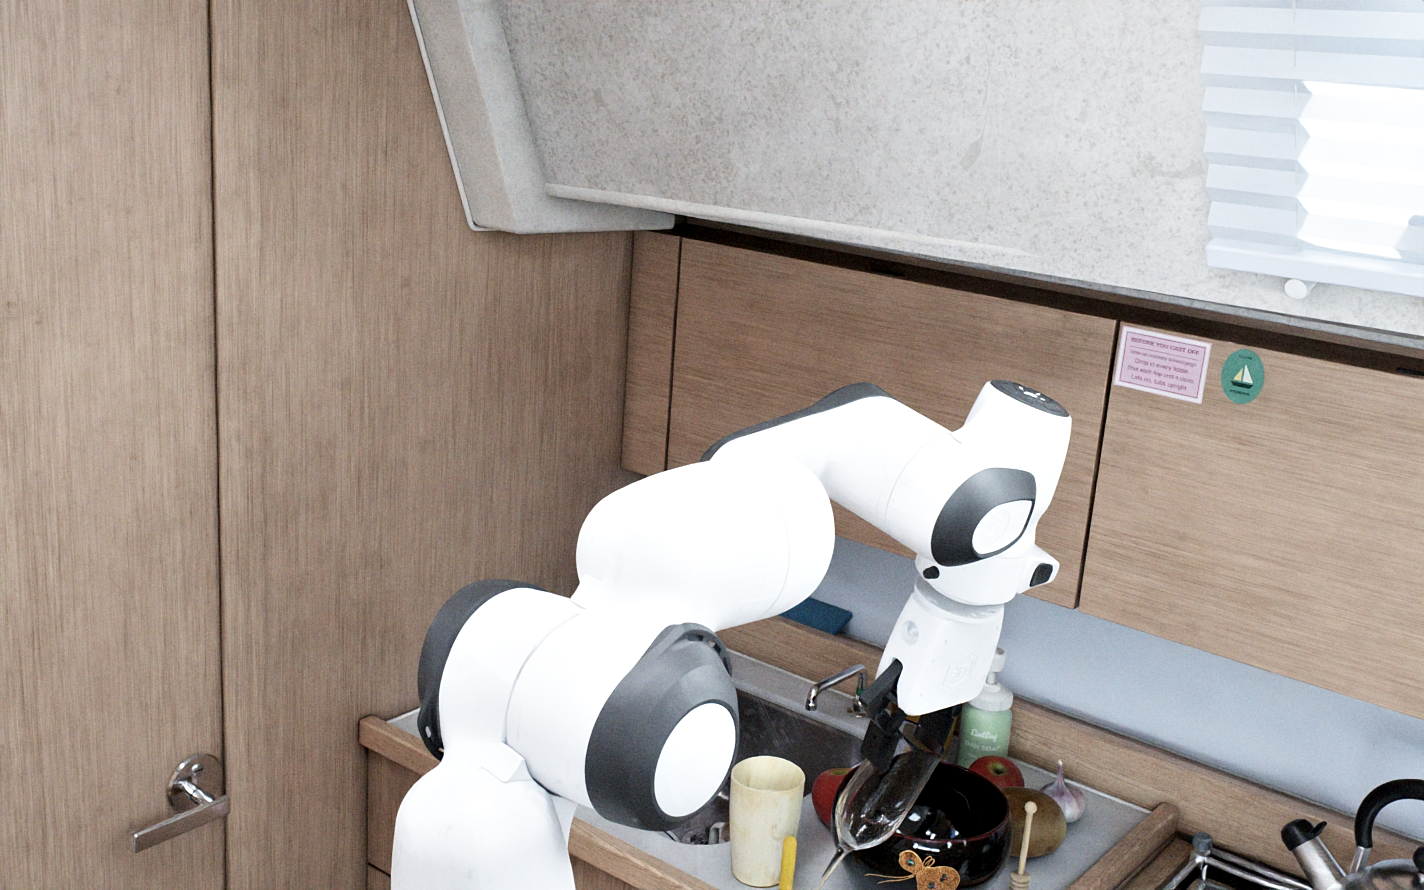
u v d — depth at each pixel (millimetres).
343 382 1739
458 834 865
